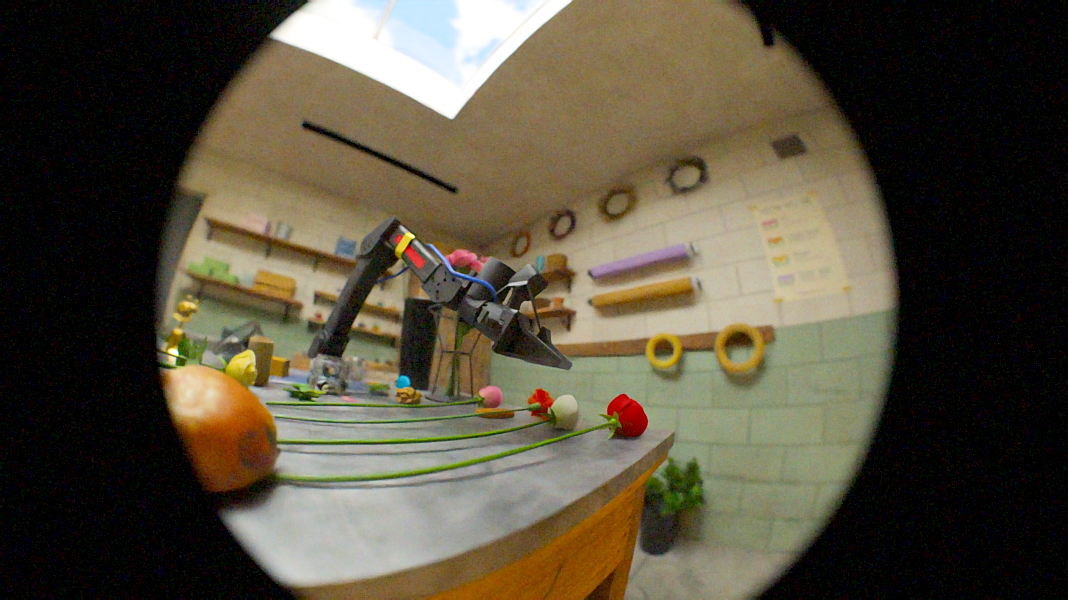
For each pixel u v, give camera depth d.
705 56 0.745
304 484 0.101
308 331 1.744
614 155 1.611
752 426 0.874
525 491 0.161
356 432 0.231
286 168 1.558
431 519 0.109
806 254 0.808
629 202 1.651
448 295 0.397
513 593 0.116
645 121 1.273
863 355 0.521
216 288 1.155
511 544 0.104
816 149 0.730
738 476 0.838
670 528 0.821
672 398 1.236
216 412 0.061
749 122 1.020
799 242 0.841
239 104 0.778
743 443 0.880
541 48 0.906
